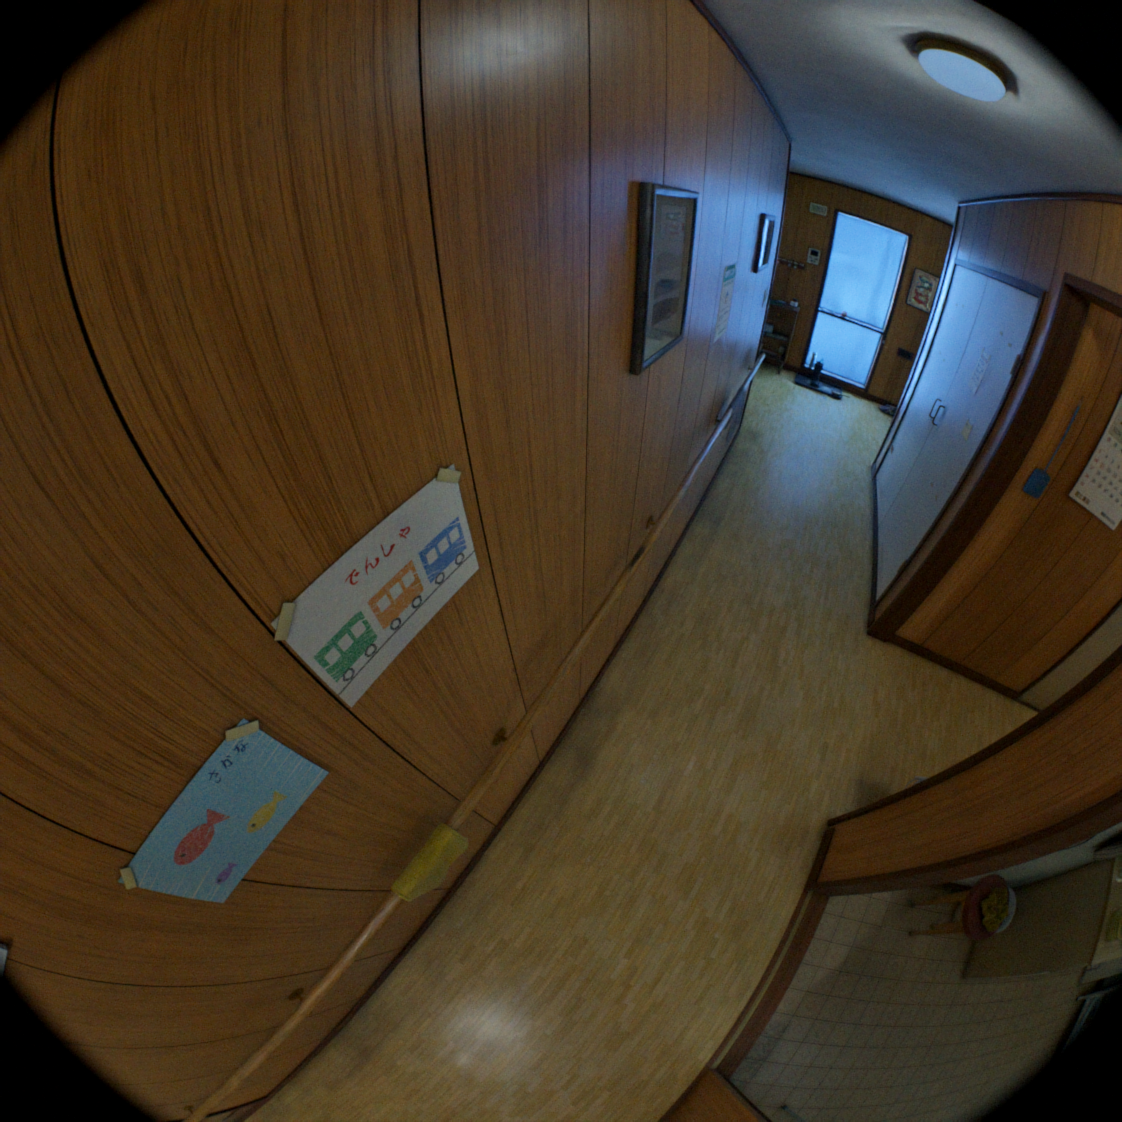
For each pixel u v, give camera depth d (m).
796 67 0.567
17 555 0.114
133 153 0.071
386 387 0.374
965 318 1.471
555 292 0.535
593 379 0.748
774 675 1.917
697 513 2.715
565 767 1.661
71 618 0.163
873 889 0.898
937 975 0.721
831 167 2.040
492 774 0.890
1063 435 0.842
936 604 1.679
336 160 0.203
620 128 0.448
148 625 0.230
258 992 0.390
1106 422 0.651
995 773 0.619
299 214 0.210
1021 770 0.527
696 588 2.298
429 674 0.647
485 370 0.490
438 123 0.247
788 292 3.903
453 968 1.064
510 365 0.527
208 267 0.176
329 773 0.494
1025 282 0.776
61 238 0.065
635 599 1.967
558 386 0.653
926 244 2.571
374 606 0.479
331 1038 0.722
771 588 2.285
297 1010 0.429
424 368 0.405
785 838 1.383
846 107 0.755
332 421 0.337
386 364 0.361
